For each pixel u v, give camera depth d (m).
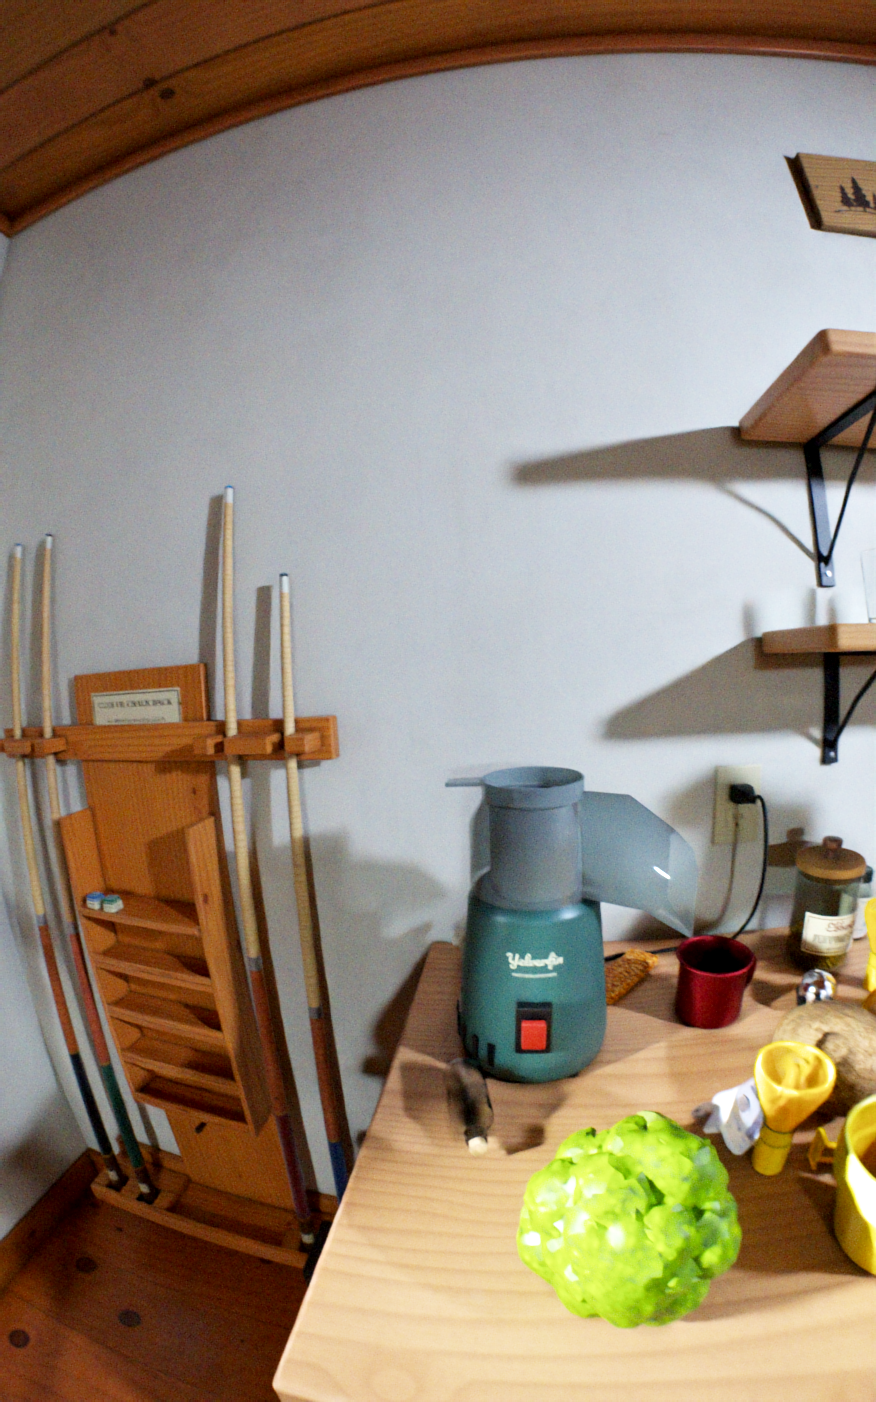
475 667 0.708
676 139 0.567
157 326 0.758
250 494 0.747
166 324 0.755
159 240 0.746
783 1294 0.186
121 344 0.774
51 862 0.889
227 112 0.685
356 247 0.684
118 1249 0.781
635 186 0.594
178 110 0.655
